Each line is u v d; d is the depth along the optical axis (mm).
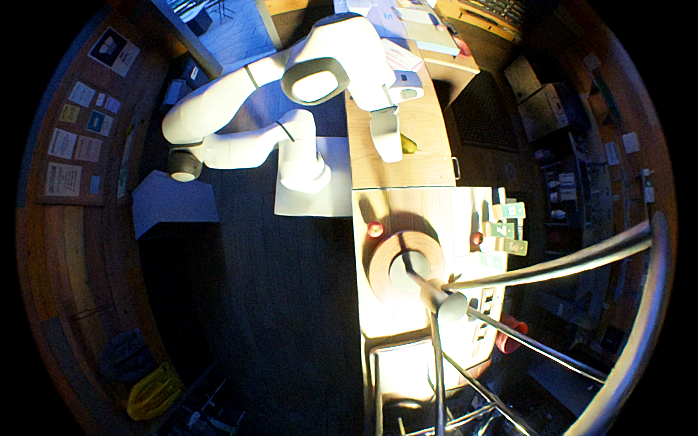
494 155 1736
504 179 1742
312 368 1854
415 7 682
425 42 703
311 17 1170
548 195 1582
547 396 1010
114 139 676
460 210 733
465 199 731
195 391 1398
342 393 1863
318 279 1815
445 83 1097
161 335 1166
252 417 1927
